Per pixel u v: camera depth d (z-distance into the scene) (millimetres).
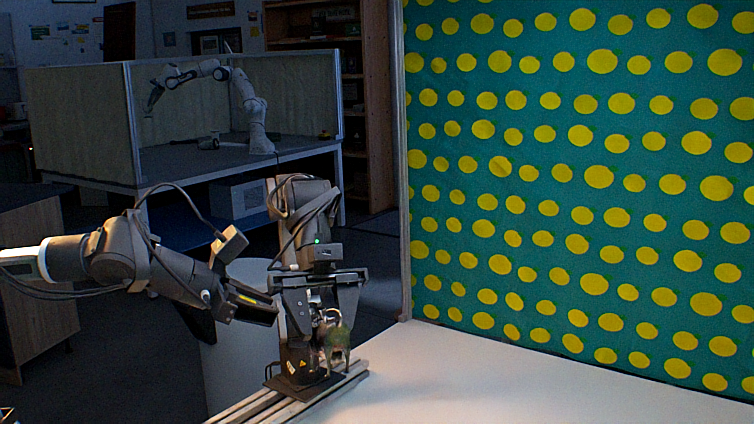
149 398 2839
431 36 1579
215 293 831
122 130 3735
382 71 5663
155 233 4596
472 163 1577
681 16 1215
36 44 6716
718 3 1170
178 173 4080
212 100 5796
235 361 2246
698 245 1284
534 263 1528
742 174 1208
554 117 1430
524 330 1578
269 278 936
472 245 1625
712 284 1281
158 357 3230
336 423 1298
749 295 1242
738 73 1174
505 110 1497
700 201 1265
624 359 1438
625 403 1309
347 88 6082
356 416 1320
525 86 1447
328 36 5614
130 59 5196
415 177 1697
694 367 1336
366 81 5508
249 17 6721
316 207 989
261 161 4585
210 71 4667
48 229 3118
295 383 1353
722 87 1197
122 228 796
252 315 874
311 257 906
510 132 1499
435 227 1694
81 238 789
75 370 3109
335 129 5220
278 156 4698
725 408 1260
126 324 3641
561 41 1380
